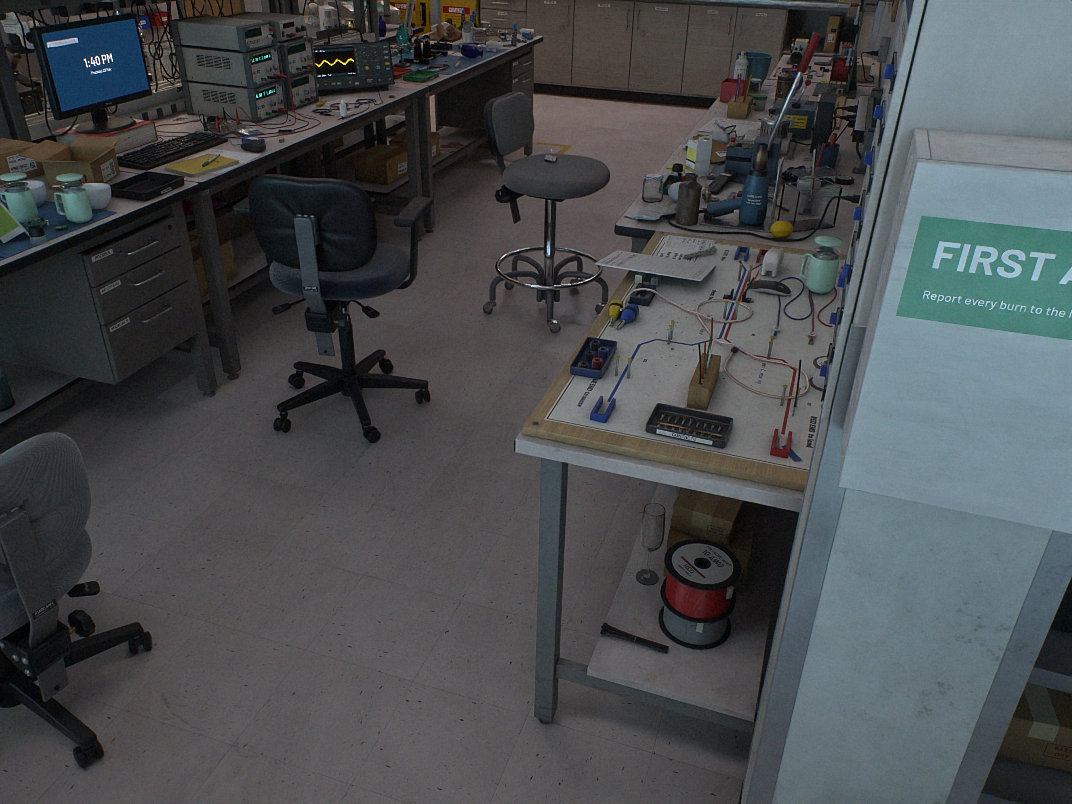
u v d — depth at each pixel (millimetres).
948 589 1132
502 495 2875
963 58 851
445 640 2323
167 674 2213
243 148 3386
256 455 3048
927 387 883
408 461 3033
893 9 4576
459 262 4627
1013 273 807
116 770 1979
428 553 2621
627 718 2120
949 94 868
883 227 947
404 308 4116
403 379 3298
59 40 3061
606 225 5173
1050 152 814
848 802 1369
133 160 3148
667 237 2580
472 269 4547
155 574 2524
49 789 1939
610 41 7846
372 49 4284
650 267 2294
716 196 3015
